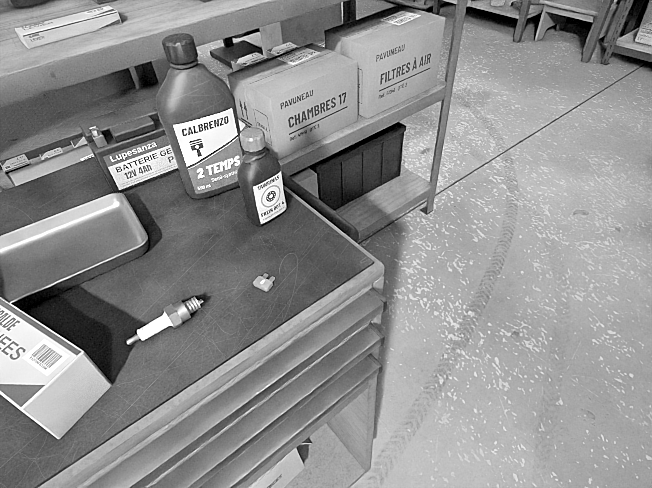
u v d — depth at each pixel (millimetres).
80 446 346
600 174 1845
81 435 353
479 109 2290
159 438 373
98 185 600
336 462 947
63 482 332
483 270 1498
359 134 1208
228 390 402
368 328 525
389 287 1465
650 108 2209
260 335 412
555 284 1439
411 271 1511
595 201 1724
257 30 2605
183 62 454
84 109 2270
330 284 453
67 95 2250
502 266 1506
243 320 426
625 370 1213
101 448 348
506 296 1414
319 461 951
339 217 608
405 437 1112
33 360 338
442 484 1031
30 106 2326
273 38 2238
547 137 2067
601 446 1074
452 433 1114
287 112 1037
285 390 473
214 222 532
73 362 337
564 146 2007
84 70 700
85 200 577
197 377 384
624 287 1416
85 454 343
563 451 1070
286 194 565
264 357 422
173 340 413
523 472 1041
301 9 887
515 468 1048
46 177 620
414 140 2107
